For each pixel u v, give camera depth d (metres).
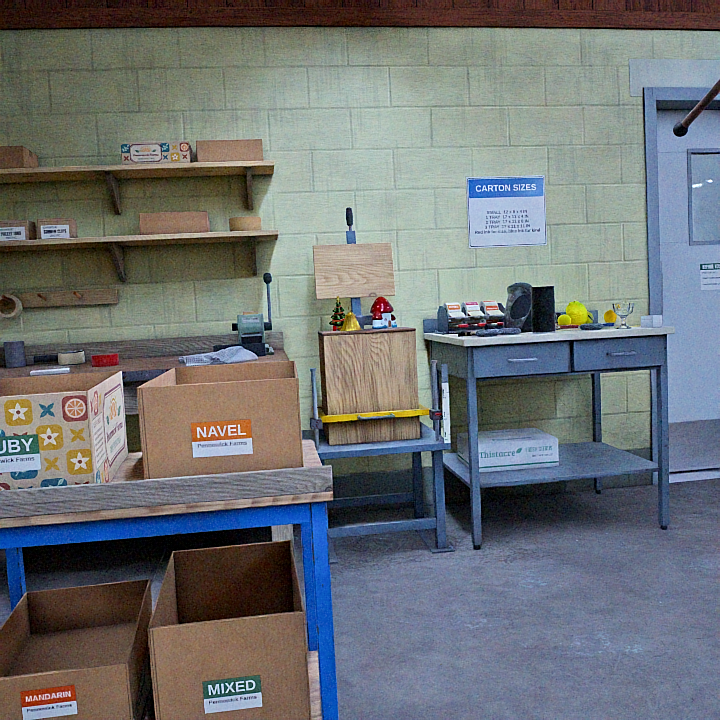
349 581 2.726
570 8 3.661
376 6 3.525
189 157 3.183
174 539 3.338
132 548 3.235
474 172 3.591
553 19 3.569
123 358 3.388
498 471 3.198
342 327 3.093
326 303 3.536
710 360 4.020
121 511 1.200
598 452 3.467
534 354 2.954
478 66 3.556
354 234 3.405
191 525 1.234
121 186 3.363
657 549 2.880
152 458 1.252
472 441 2.956
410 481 3.658
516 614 2.364
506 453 3.203
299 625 1.307
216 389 1.254
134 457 1.628
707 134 3.923
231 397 1.258
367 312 3.567
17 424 1.210
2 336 3.337
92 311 3.385
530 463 3.218
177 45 3.353
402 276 3.578
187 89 3.373
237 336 3.454
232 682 1.294
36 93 3.281
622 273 3.738
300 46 3.431
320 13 3.411
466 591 2.575
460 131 3.567
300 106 3.451
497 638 2.204
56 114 3.300
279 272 3.494
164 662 1.273
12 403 1.205
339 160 3.495
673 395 4.003
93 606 1.659
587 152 3.665
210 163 3.188
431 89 3.532
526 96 3.601
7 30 3.244
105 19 3.279
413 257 3.579
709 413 4.042
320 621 1.273
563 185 3.660
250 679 1.299
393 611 2.440
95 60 3.307
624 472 3.082
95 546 3.287
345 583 2.709
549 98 3.618
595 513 3.400
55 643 1.584
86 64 3.303
